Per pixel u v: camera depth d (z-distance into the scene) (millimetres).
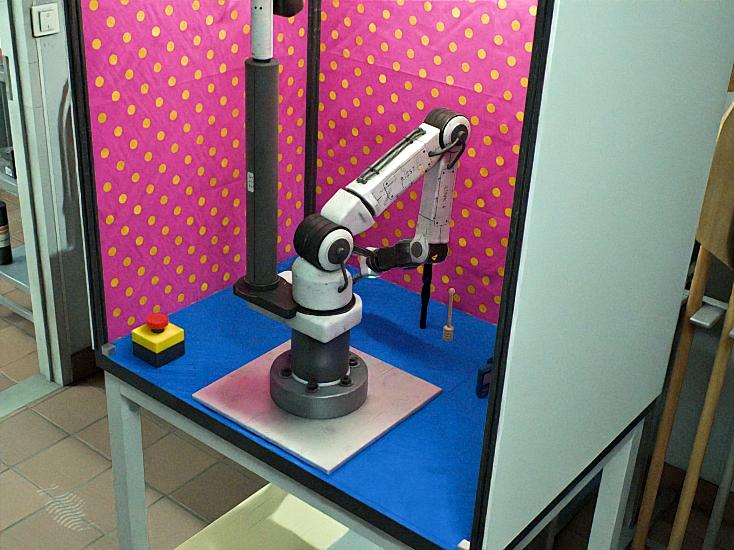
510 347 1248
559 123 1145
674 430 2779
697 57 1423
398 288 2148
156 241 1911
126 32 1697
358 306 1674
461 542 1435
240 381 1786
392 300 2099
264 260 1659
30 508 2691
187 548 2254
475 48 1839
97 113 1704
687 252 1684
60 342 3134
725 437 2688
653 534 2712
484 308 2031
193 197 1951
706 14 1396
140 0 1698
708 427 2238
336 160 2150
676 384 2250
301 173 2189
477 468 1616
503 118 1851
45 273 3035
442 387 1818
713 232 1976
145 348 1832
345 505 1559
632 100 1289
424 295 1962
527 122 1124
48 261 3001
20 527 2626
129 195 1820
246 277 1694
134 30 1709
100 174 1752
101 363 1876
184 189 1925
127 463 1969
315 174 2197
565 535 2693
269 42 1507
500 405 1290
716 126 1589
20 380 3223
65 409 3094
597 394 1557
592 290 1396
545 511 1562
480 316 2044
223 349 1899
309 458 1601
